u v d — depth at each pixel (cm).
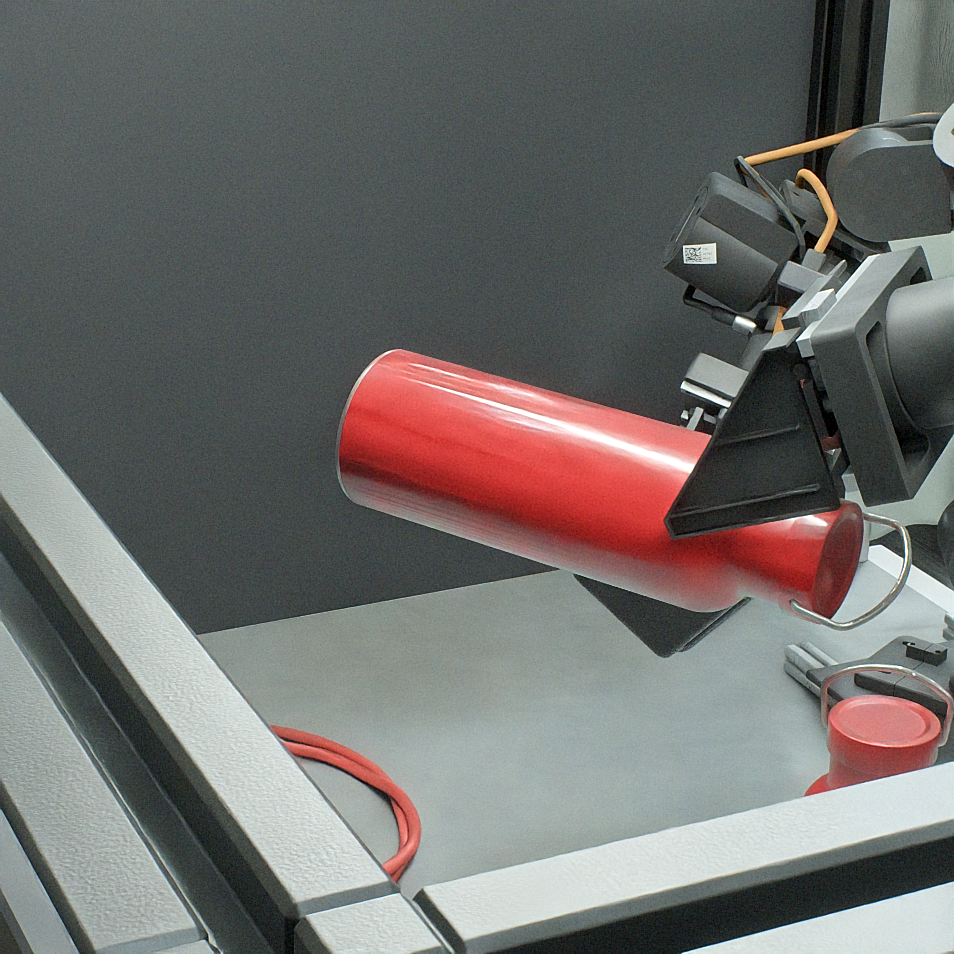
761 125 170.6
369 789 144.9
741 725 154.0
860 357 83.6
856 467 85.5
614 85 163.9
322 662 161.4
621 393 173.7
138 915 26.9
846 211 137.8
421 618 168.4
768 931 26.9
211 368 157.9
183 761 30.5
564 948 27.1
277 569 165.9
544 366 169.8
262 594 166.1
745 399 87.7
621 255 169.3
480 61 158.6
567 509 94.2
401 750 149.7
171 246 153.5
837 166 138.5
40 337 151.7
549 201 165.0
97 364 154.1
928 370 85.1
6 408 42.6
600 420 95.5
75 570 35.9
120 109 148.6
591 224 167.2
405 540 169.8
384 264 160.9
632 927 27.4
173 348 156.2
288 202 156.1
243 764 30.3
